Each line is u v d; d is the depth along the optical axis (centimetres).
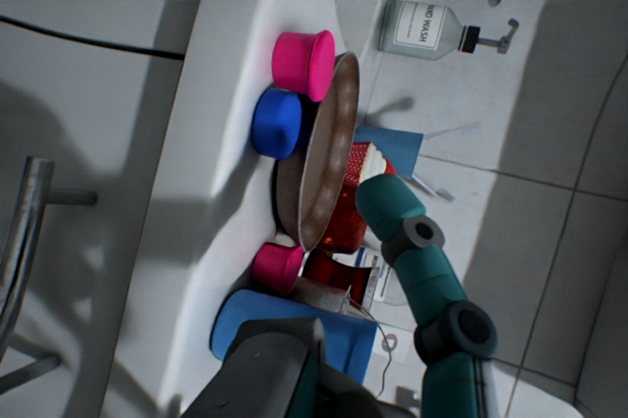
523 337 56.7
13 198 23.7
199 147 19.0
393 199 15.2
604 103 54.8
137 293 19.8
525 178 57.1
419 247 14.1
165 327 19.3
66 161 22.7
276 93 20.8
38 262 23.2
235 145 19.6
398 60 61.7
